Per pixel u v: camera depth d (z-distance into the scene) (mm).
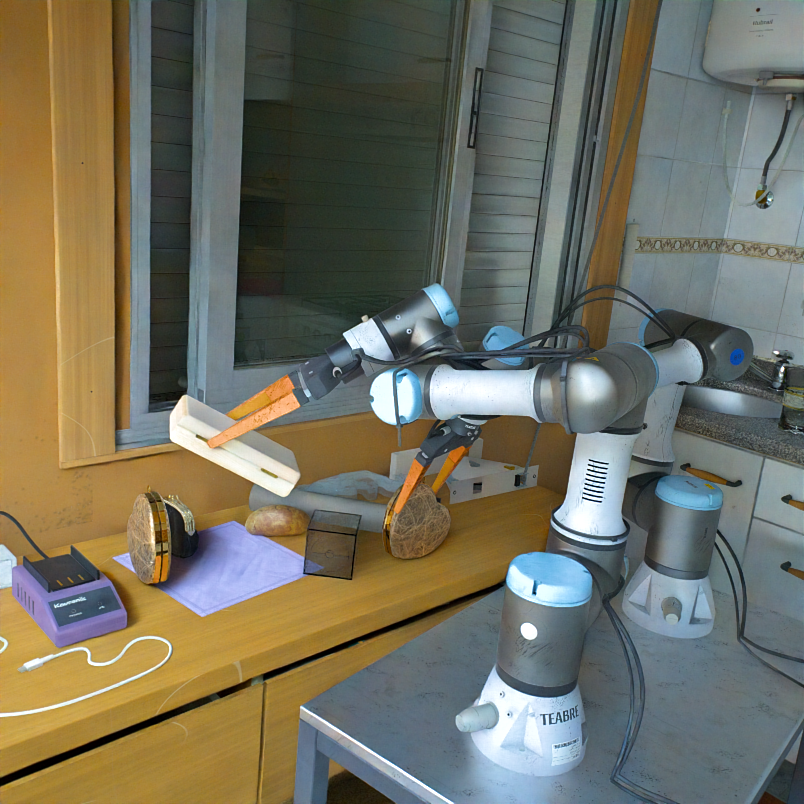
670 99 2170
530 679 890
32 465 1300
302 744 980
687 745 969
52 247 1238
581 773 906
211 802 1107
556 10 2038
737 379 2460
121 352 1349
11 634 1088
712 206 2440
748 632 1234
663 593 1203
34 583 1120
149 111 1279
